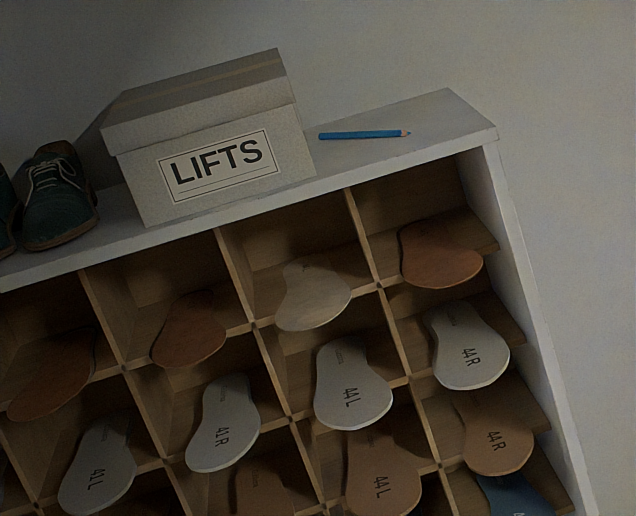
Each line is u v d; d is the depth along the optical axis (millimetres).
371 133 1414
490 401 1668
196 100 1240
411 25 1588
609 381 1855
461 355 1475
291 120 1273
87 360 1411
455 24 1604
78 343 1480
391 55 1594
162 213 1268
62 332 1563
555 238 1749
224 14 1519
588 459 1891
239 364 1648
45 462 1496
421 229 1584
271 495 1544
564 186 1726
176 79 1454
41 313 1550
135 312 1554
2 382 1432
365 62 1588
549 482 1697
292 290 1484
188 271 1585
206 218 1263
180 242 1570
